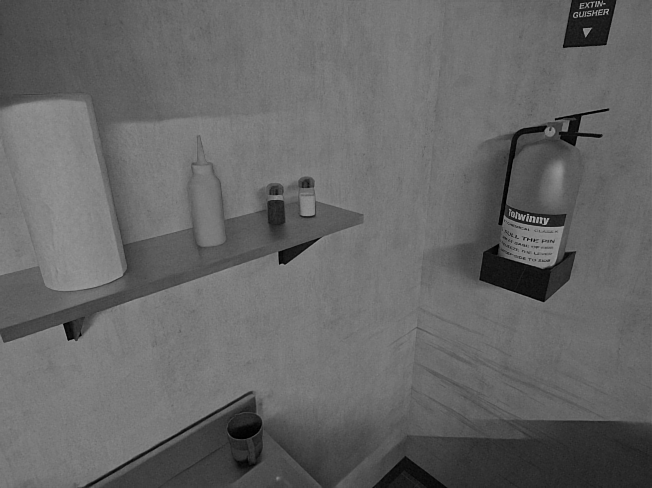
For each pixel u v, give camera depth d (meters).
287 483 0.974
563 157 1.011
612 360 1.191
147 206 0.809
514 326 1.390
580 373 1.269
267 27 0.882
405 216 1.439
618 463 1.257
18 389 0.739
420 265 1.603
